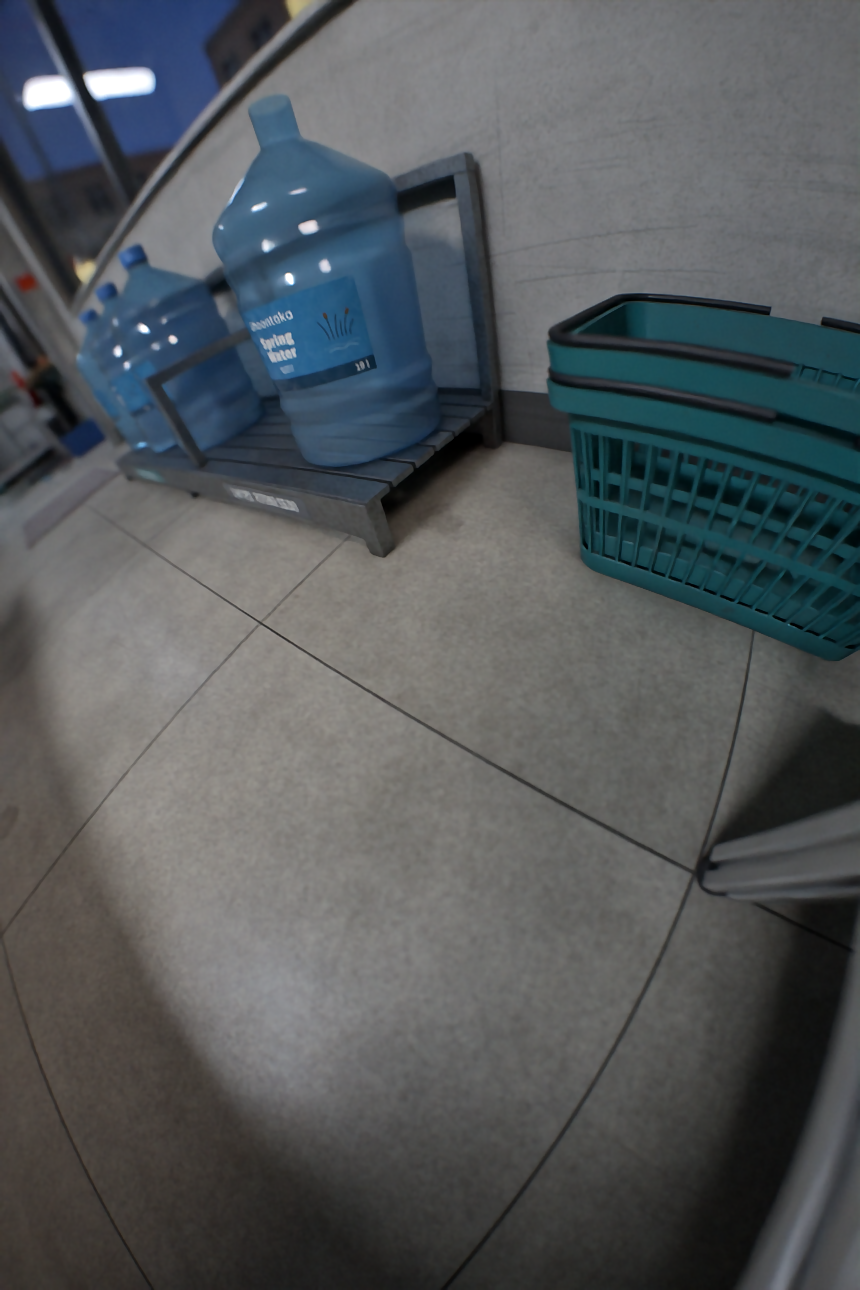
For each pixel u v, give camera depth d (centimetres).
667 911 23.5
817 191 17.8
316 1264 11.6
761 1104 13.5
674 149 22.3
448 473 66.7
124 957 27.9
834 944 17.8
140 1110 19.0
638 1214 11.4
